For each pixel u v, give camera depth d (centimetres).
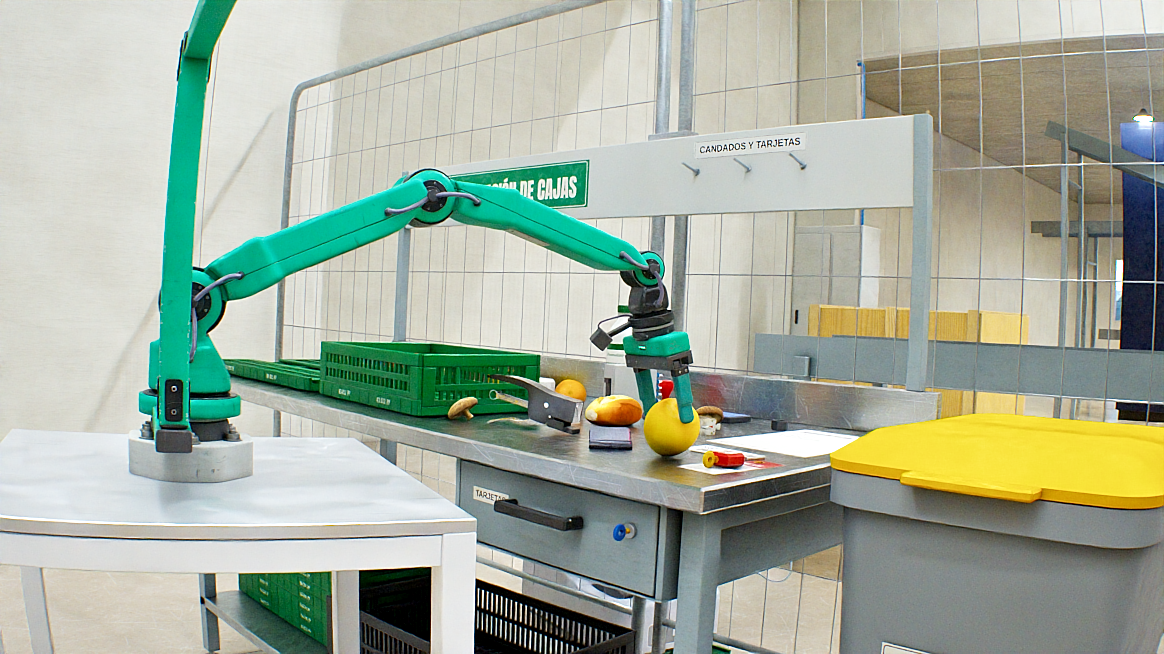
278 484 109.9
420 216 122.0
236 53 392.2
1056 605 98.0
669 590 125.5
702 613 122.9
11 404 322.3
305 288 391.0
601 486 128.8
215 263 110.1
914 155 172.3
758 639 295.0
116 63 350.9
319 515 95.9
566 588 273.7
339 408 180.4
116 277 357.1
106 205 352.4
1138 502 90.4
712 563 123.9
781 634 300.0
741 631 303.2
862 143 180.9
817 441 163.5
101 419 352.7
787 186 193.2
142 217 364.7
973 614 106.5
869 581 118.1
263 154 405.4
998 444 109.1
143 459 105.3
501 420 171.3
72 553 80.4
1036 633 99.7
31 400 329.2
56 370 337.7
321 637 216.9
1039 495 98.2
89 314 348.5
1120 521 91.5
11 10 311.1
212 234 389.1
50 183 333.1
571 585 289.9
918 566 112.7
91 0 338.9
